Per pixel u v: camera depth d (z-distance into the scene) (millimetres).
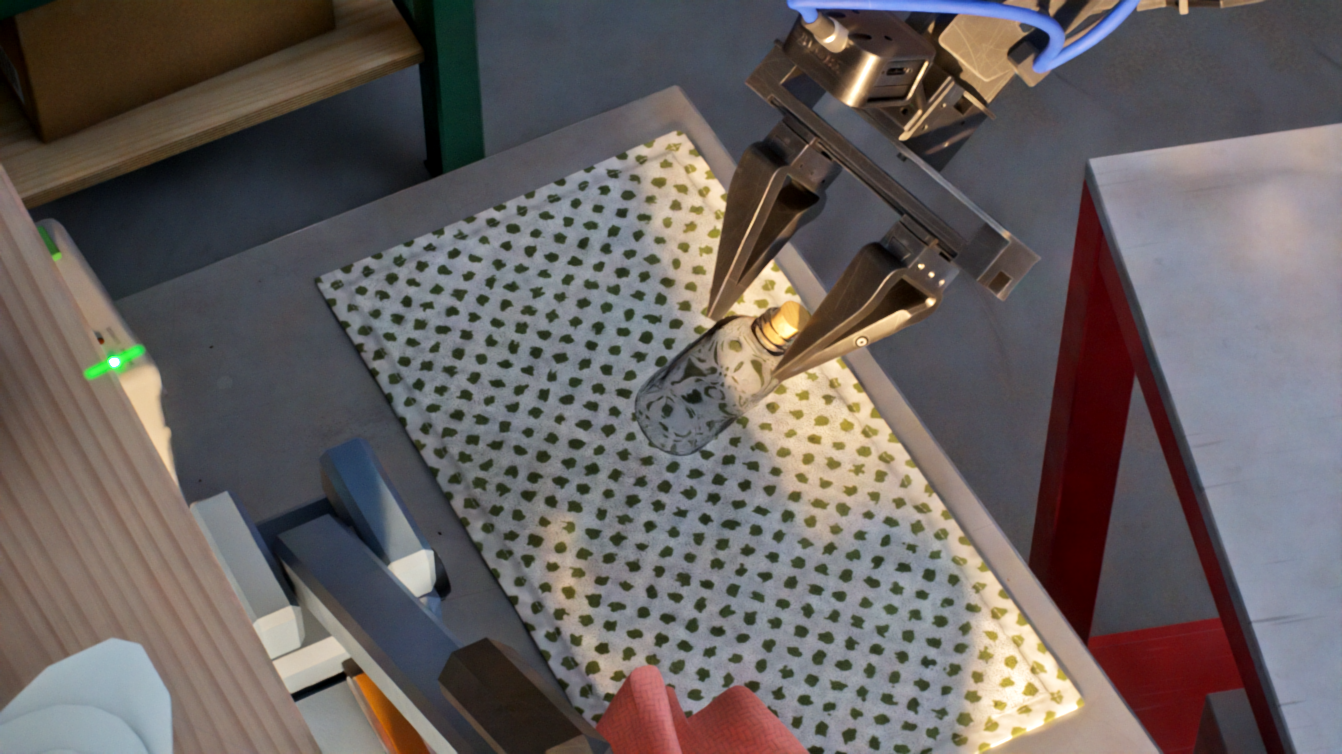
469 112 2819
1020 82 2966
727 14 3017
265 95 2734
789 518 1573
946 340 2787
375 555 1403
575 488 1584
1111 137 2926
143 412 1497
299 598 1421
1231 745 2175
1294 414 1832
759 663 1523
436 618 1336
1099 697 1515
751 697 1445
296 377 1628
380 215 1691
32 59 2625
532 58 2984
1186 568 2647
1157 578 2641
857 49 1350
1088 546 2203
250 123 2729
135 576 916
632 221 1686
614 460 1594
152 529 926
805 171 1470
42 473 938
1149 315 1875
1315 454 1816
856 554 1561
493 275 1664
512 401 1616
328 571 1392
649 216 1688
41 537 924
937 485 1588
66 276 1514
